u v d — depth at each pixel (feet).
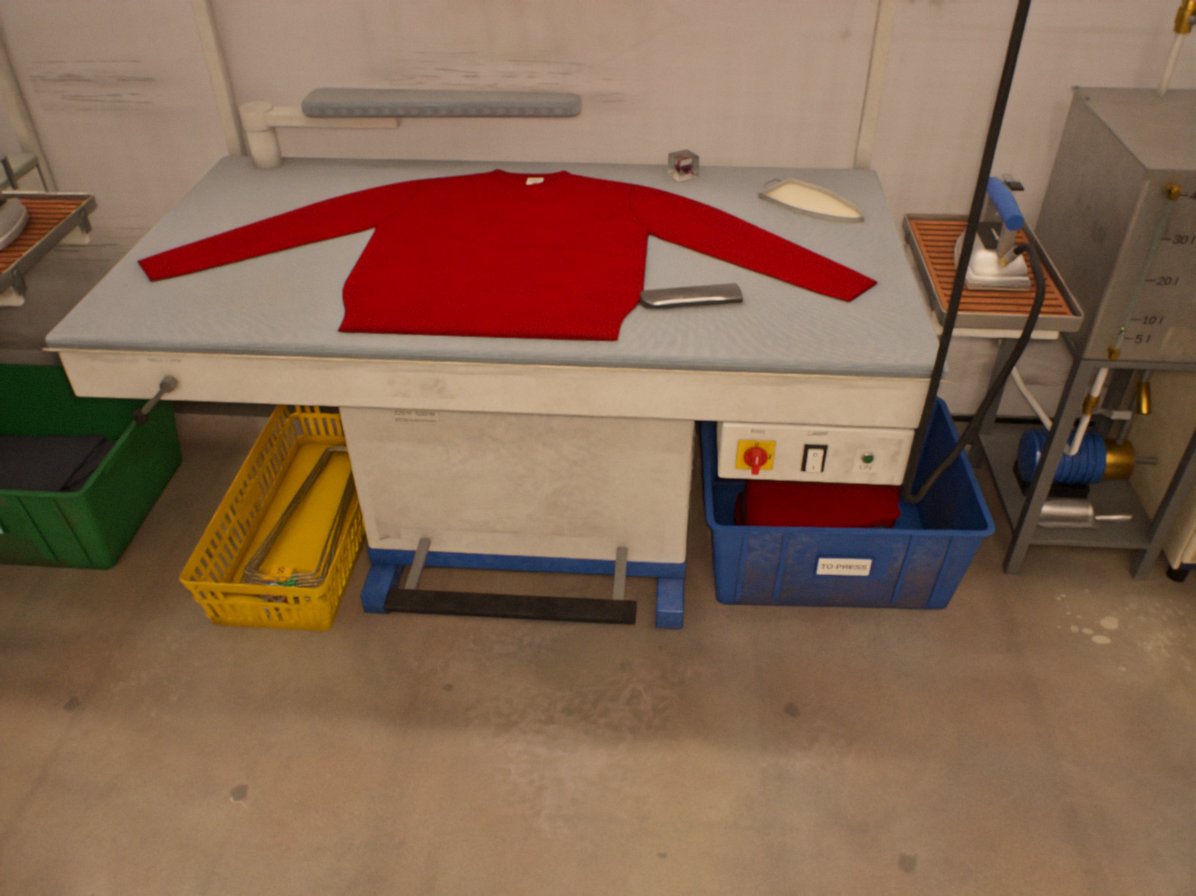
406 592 6.607
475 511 6.911
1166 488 7.291
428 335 5.290
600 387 5.276
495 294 5.576
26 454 7.952
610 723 6.416
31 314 8.614
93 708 6.533
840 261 5.921
